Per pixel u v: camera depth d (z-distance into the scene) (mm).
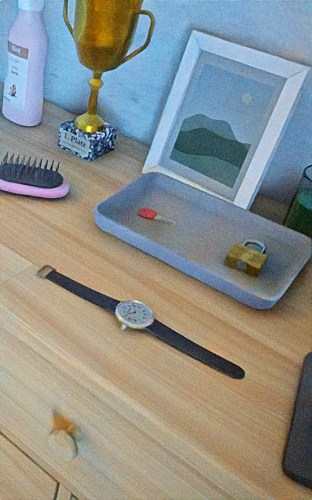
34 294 594
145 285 626
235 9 781
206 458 456
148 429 488
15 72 903
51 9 985
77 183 800
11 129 925
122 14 741
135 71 920
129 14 746
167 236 703
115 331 561
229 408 497
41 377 603
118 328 565
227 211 751
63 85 1030
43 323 560
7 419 683
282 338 578
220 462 451
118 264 653
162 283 632
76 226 709
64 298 594
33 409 636
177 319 585
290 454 453
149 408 487
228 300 620
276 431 481
